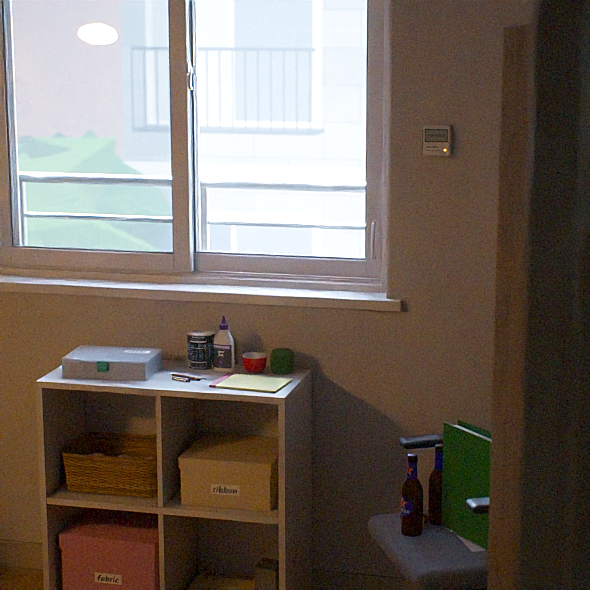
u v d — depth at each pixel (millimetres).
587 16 1011
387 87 4335
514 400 2332
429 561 3746
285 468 4186
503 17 4123
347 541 4559
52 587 4474
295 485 4319
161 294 4523
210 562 4672
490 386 4346
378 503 4508
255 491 4272
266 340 4493
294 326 4461
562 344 1110
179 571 4493
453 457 3905
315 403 4494
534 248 1178
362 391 4448
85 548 4439
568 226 1091
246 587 4523
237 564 4649
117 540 4404
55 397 4426
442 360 4366
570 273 1098
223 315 4512
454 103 4205
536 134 1160
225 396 4181
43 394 4336
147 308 4570
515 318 2305
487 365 4335
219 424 4568
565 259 1097
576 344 1048
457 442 3881
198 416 4581
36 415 4742
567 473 1080
